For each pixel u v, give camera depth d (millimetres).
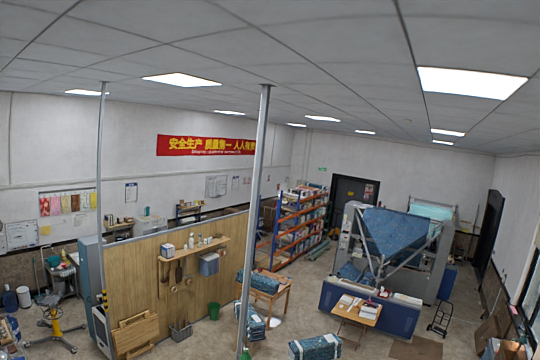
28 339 3450
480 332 4456
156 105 6370
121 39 1380
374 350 4434
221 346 4365
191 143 7504
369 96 2481
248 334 4026
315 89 2542
